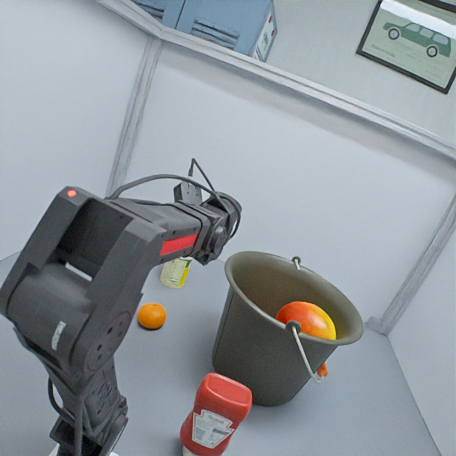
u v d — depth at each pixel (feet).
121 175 3.906
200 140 3.761
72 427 1.389
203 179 3.880
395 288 3.877
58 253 0.850
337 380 2.818
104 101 3.159
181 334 2.633
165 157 3.880
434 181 3.485
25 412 1.599
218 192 1.801
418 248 3.707
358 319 2.292
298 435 2.128
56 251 0.851
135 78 3.547
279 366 2.057
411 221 3.639
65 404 1.161
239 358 2.161
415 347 3.290
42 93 2.302
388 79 5.150
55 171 2.866
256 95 3.535
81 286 0.777
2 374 1.729
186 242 1.216
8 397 1.633
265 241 3.971
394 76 5.123
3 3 1.749
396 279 3.846
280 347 1.992
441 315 3.098
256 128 3.628
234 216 1.797
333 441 2.171
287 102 3.506
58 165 2.873
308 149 3.603
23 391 1.691
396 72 5.101
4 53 1.845
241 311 2.101
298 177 3.701
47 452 1.481
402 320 3.759
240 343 2.134
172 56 3.558
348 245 3.825
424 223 3.622
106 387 1.078
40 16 1.973
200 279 3.516
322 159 3.609
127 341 2.354
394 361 3.437
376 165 3.538
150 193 4.034
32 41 1.996
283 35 5.212
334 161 3.595
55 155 2.773
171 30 3.362
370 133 3.461
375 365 3.242
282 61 5.324
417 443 2.410
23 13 1.861
